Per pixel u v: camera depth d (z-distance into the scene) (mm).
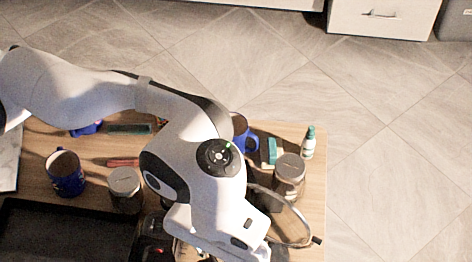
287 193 1558
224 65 2854
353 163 2584
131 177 1500
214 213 1017
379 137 2658
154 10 3034
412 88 2808
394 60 2896
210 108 1067
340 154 2606
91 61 2849
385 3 2694
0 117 1160
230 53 2895
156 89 1111
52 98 1077
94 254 1529
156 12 3027
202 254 1210
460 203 2493
